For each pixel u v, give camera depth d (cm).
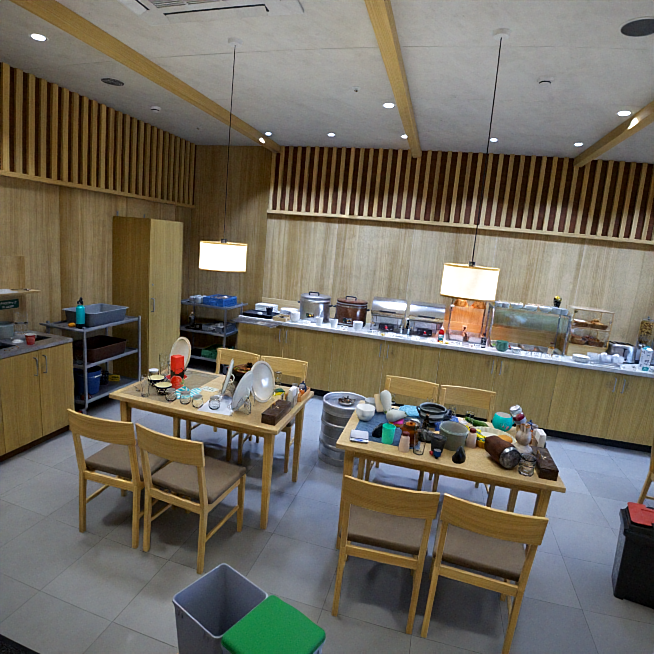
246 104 378.7
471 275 223.9
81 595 200.6
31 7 204.8
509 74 264.1
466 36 222.9
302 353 502.2
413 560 194.0
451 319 516.9
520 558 193.1
